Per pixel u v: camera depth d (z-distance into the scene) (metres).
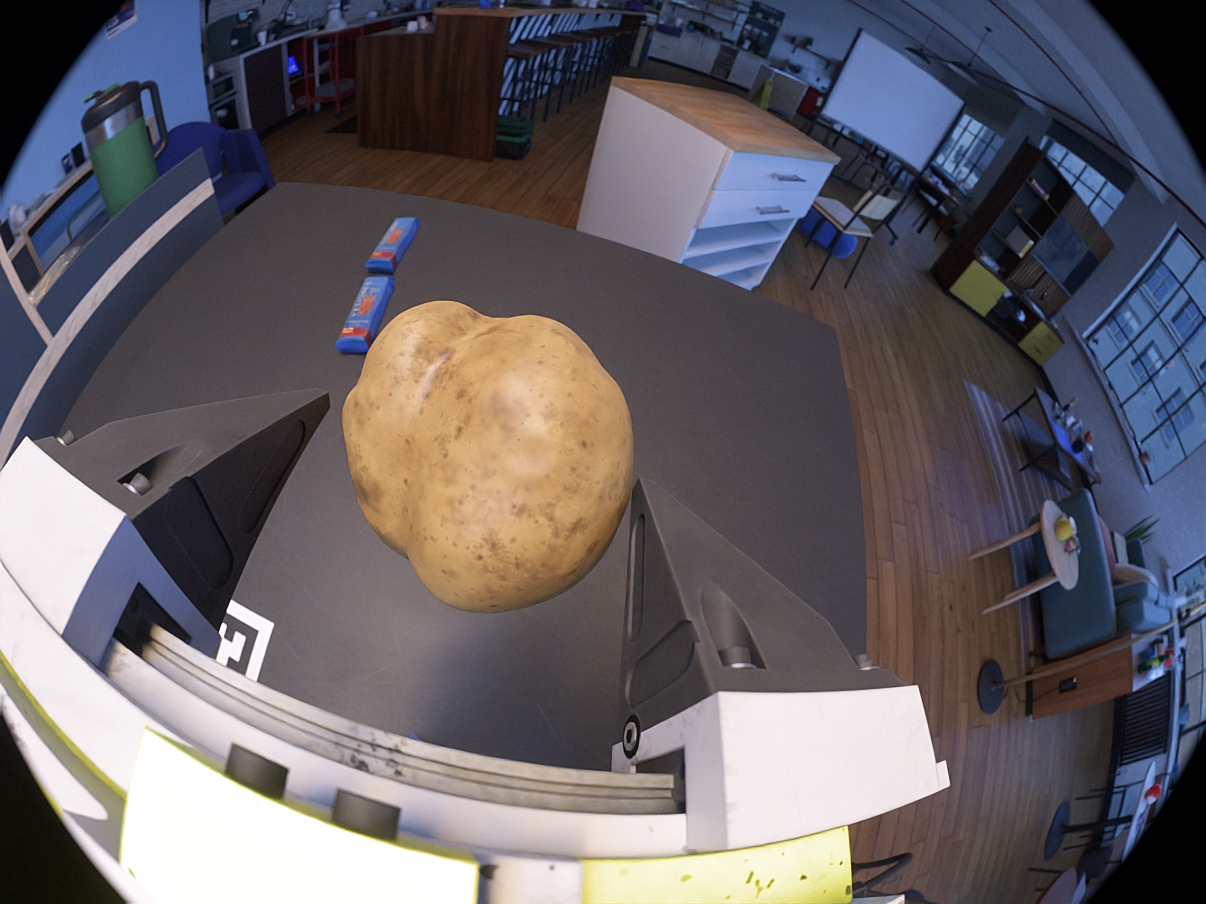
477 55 1.776
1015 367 3.150
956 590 1.543
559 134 2.914
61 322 0.279
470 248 0.534
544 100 3.420
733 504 0.422
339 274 0.464
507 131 2.303
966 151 4.761
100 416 0.277
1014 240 2.686
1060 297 2.934
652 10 5.449
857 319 2.421
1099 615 1.026
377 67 1.803
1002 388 2.742
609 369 0.473
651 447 0.434
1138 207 1.473
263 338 0.392
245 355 0.376
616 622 0.339
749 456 0.457
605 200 1.622
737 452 0.456
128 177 0.334
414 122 2.181
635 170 1.416
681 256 1.467
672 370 0.495
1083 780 0.994
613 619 0.340
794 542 0.415
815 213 2.692
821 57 5.585
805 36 5.453
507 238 0.560
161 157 0.905
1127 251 1.840
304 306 0.427
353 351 0.407
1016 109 3.148
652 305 0.547
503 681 0.296
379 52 1.708
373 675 0.272
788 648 0.060
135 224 0.385
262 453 0.068
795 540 0.417
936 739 1.155
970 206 4.751
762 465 0.455
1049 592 1.416
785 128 1.388
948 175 5.131
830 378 0.565
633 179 1.448
